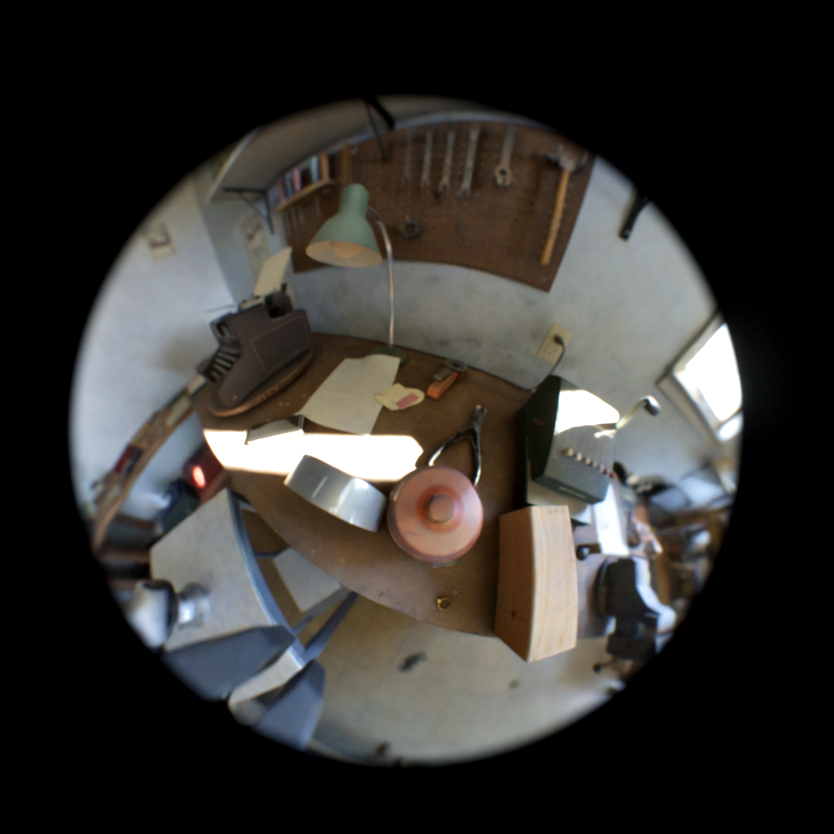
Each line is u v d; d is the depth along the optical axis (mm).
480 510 163
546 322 309
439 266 327
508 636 94
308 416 338
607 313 185
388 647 466
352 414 361
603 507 226
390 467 291
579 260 148
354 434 330
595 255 116
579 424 205
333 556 192
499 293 320
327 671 312
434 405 395
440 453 314
